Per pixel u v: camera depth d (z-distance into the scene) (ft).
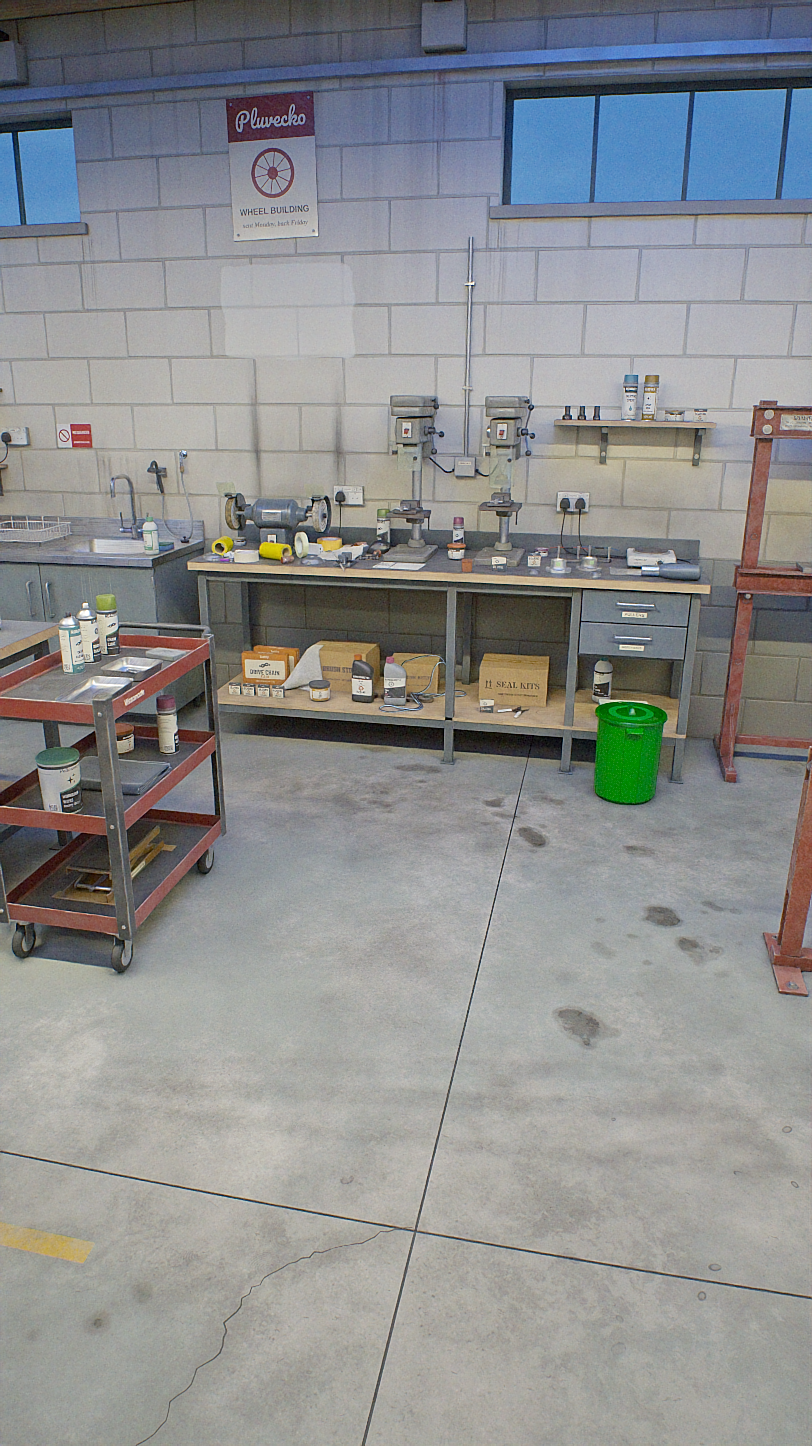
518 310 13.770
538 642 15.373
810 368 13.208
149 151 14.101
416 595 15.535
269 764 14.146
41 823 8.602
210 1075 7.670
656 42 12.297
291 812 12.532
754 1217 6.327
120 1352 5.386
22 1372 5.254
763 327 13.165
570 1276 5.900
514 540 14.831
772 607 14.400
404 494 15.025
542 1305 5.705
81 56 13.847
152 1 12.640
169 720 10.162
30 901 9.318
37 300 15.229
